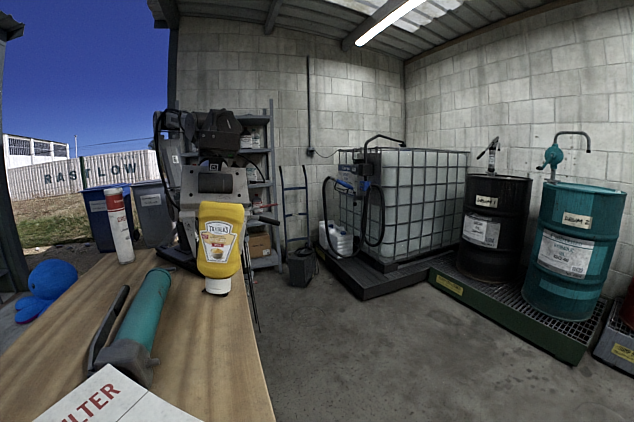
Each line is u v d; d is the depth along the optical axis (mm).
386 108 3085
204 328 363
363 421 880
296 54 2485
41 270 1357
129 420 82
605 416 520
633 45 728
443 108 2578
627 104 894
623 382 623
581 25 1017
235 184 417
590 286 956
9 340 883
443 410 877
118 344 227
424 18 1944
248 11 1991
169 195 566
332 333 1537
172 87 2053
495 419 756
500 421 738
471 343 1297
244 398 237
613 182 1086
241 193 413
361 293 1901
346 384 1109
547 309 1153
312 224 2983
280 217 2803
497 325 1414
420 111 2940
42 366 196
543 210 1255
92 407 81
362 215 2139
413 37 2361
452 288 1829
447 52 2335
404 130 3269
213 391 242
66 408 73
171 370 264
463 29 1984
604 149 1117
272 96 2487
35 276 1299
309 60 2555
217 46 2133
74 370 214
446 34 2158
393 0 1689
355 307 1834
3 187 1307
